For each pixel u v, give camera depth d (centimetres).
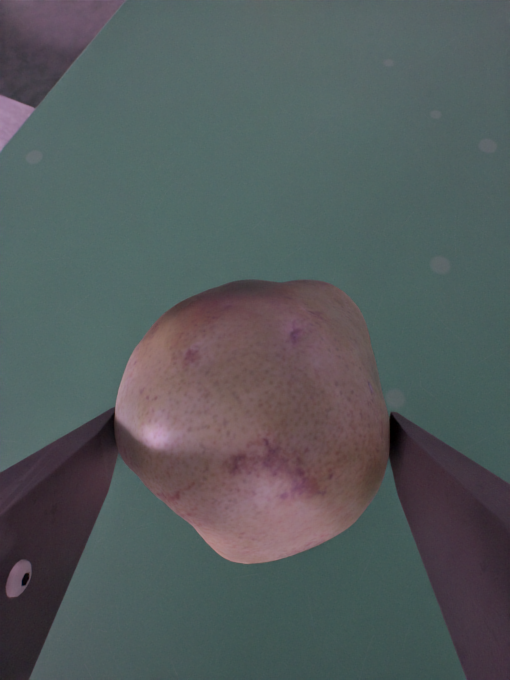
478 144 25.6
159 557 18.8
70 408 20.9
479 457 19.9
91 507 10.7
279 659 17.5
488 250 23.3
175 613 18.1
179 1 30.0
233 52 28.4
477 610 8.4
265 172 25.2
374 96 27.0
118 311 22.5
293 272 23.1
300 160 25.5
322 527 10.6
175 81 27.6
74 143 26.2
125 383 11.3
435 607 18.0
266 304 10.9
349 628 17.8
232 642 17.7
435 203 24.4
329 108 26.7
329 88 27.2
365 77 27.5
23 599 8.3
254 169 25.3
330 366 10.2
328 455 9.7
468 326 22.0
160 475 9.7
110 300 22.8
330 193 24.7
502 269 23.0
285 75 27.7
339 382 10.1
